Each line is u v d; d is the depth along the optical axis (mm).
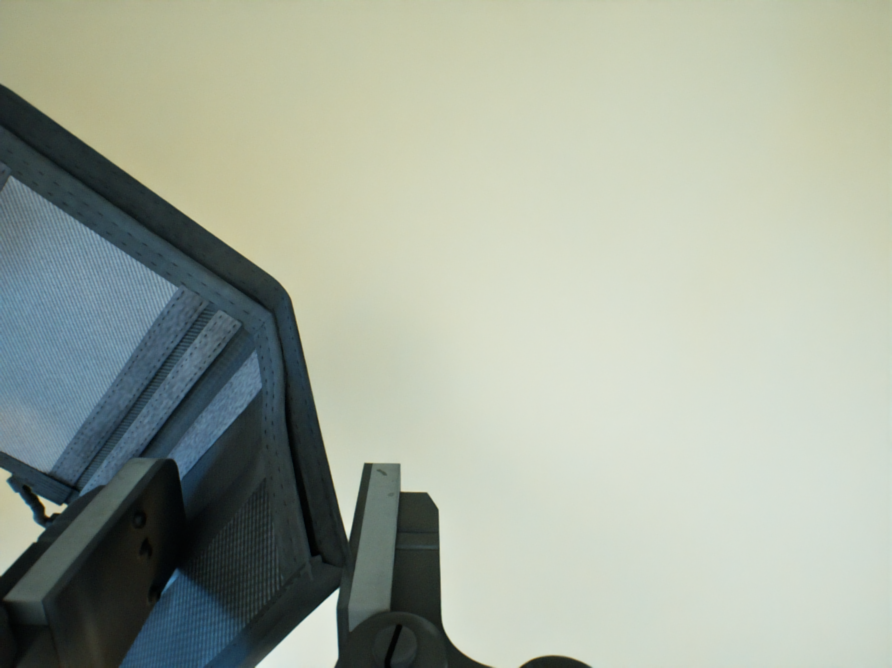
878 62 242
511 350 261
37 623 72
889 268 229
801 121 246
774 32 255
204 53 332
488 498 253
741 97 254
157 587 97
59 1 369
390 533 85
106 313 114
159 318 114
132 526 90
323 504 86
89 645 79
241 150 315
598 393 249
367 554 81
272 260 299
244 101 319
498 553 249
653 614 230
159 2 347
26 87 364
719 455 234
